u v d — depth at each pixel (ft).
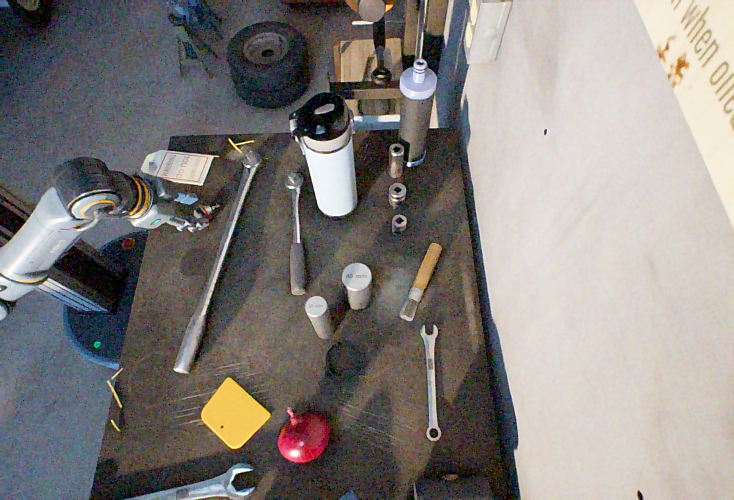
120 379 2.354
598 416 1.319
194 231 2.742
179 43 7.028
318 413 2.149
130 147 6.829
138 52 7.756
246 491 2.086
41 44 7.898
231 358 2.391
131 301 4.803
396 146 2.707
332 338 2.428
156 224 2.245
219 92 7.298
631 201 1.122
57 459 4.912
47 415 5.119
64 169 1.772
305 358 2.383
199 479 2.138
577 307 1.436
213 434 2.225
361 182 2.877
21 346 5.484
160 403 2.296
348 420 2.241
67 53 7.782
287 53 6.678
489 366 2.570
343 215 2.704
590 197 1.331
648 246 1.058
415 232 2.707
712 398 0.869
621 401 1.193
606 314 1.258
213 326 2.472
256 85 6.635
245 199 2.838
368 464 2.151
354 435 2.210
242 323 2.476
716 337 0.855
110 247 5.100
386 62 6.046
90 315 4.738
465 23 2.945
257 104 7.025
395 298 2.523
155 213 2.131
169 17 6.681
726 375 0.833
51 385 5.268
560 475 1.607
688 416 0.938
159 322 2.489
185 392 2.318
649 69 1.036
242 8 8.219
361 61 6.064
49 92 7.376
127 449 2.203
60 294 4.226
